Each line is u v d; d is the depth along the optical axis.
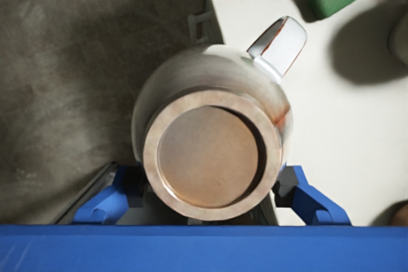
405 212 0.354
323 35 0.328
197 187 0.110
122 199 0.149
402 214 0.355
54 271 0.100
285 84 0.340
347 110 0.348
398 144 0.357
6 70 1.206
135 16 1.160
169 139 0.105
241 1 0.319
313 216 0.138
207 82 0.103
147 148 0.104
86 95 1.231
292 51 0.135
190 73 0.111
